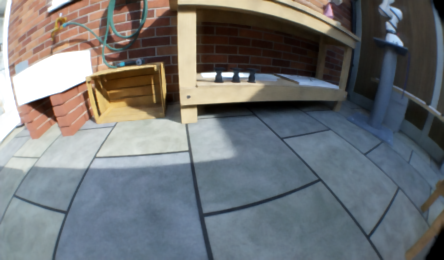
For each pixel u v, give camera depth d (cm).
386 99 65.5
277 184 45.9
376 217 23.3
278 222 33.3
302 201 38.4
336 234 25.2
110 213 33.0
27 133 63.9
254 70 77.1
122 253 23.4
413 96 50.9
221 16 90.5
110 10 67.6
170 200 40.5
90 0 62.6
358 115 103.9
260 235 30.5
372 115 81.3
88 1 62.4
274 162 56.2
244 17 93.3
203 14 87.6
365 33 103.1
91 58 85.9
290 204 38.1
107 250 22.7
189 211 37.6
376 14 72.0
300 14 62.7
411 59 46.1
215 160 57.7
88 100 88.5
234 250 27.4
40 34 55.0
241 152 62.3
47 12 48.4
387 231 16.1
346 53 85.7
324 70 135.5
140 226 31.5
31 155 44.4
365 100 131.2
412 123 59.5
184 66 70.2
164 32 92.7
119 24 80.8
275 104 118.4
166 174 50.1
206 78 90.1
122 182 44.6
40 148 52.0
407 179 28.2
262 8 59.2
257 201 40.5
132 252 24.4
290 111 105.7
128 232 29.1
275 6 59.3
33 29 47.9
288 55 120.0
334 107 111.0
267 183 46.7
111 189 41.0
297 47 117.9
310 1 95.3
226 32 101.9
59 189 34.2
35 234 14.3
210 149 64.1
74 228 24.3
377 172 41.1
